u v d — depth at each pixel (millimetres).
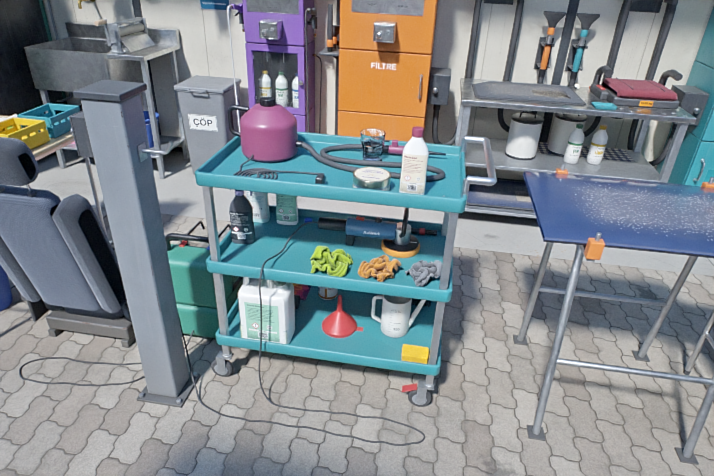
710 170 3114
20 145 1585
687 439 1885
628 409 1999
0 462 1697
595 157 3107
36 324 2299
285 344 1903
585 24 3152
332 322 2008
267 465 1725
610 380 2132
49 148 2290
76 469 1685
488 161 1630
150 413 1894
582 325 2441
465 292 2640
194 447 1775
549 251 1998
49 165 3869
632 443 1860
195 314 2139
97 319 2191
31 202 1700
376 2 2956
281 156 1773
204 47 3711
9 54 3477
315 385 2045
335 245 1963
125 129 1425
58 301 2062
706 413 1729
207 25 3631
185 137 3985
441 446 1817
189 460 1730
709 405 1715
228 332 1960
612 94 2917
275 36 3193
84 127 1456
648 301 2070
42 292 2037
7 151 1555
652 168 3120
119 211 1561
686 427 1933
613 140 3566
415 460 1763
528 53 3383
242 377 2068
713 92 2969
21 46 3568
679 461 1801
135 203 1537
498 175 3823
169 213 3271
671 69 2977
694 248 1455
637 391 2084
